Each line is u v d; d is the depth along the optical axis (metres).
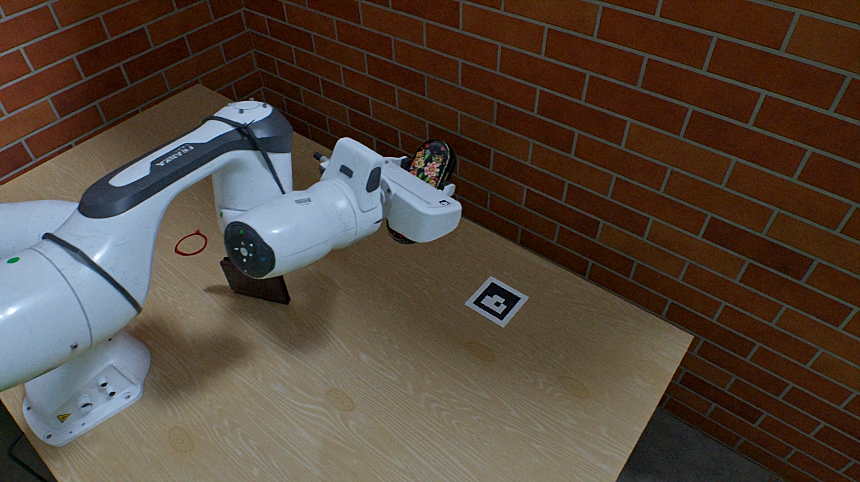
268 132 0.614
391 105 1.637
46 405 0.849
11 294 0.430
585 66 1.159
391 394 0.930
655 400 0.909
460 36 1.324
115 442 0.875
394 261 1.146
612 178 1.284
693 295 1.330
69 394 0.857
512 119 1.374
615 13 1.051
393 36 1.465
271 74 1.954
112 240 0.493
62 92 1.480
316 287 1.101
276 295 1.048
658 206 1.247
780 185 1.037
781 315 1.201
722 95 1.011
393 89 1.590
